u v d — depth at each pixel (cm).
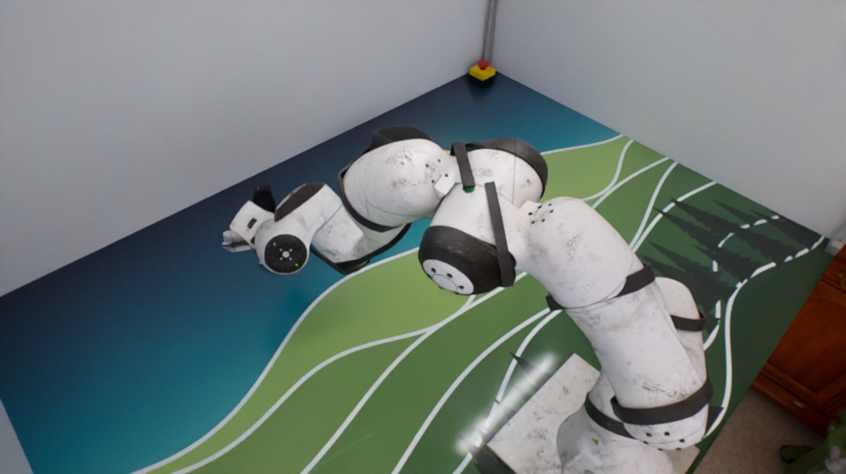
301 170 148.6
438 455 94.4
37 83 97.2
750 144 139.5
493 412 100.5
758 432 186.1
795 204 138.9
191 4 108.8
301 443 95.0
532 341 111.9
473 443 96.1
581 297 57.7
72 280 118.6
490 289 58.9
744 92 133.9
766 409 192.3
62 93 101.1
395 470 92.3
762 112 133.2
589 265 55.3
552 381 104.1
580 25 158.0
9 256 111.4
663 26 140.3
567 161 156.1
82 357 105.3
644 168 155.2
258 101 133.8
